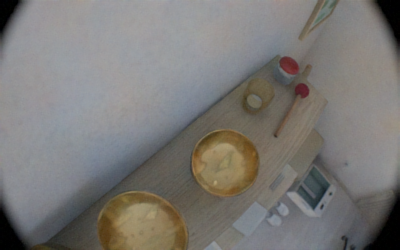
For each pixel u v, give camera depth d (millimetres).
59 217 267
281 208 1494
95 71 141
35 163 144
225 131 360
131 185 372
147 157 396
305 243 1399
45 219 227
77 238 304
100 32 117
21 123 105
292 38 555
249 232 755
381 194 1077
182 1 150
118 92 185
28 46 76
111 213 298
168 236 310
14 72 77
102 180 308
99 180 298
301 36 586
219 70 332
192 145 417
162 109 287
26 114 106
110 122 211
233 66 366
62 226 306
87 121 177
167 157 403
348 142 1322
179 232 306
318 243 1388
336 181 1676
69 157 190
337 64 1052
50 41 88
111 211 298
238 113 456
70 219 315
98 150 232
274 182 881
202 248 328
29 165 137
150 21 145
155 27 155
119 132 242
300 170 1233
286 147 428
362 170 1288
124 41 142
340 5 752
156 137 352
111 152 263
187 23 180
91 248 300
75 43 107
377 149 1045
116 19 119
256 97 456
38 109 115
